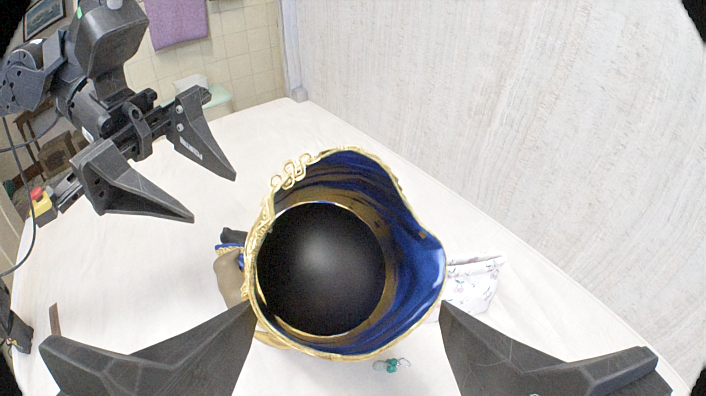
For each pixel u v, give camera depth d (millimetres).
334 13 600
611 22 213
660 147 223
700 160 176
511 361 69
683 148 194
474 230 475
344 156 107
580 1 231
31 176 2015
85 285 370
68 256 411
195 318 353
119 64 161
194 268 415
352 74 650
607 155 288
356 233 149
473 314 358
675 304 238
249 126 755
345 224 150
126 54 159
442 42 424
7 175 1742
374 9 503
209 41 1536
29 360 234
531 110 357
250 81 1862
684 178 203
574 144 323
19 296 317
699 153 175
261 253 149
